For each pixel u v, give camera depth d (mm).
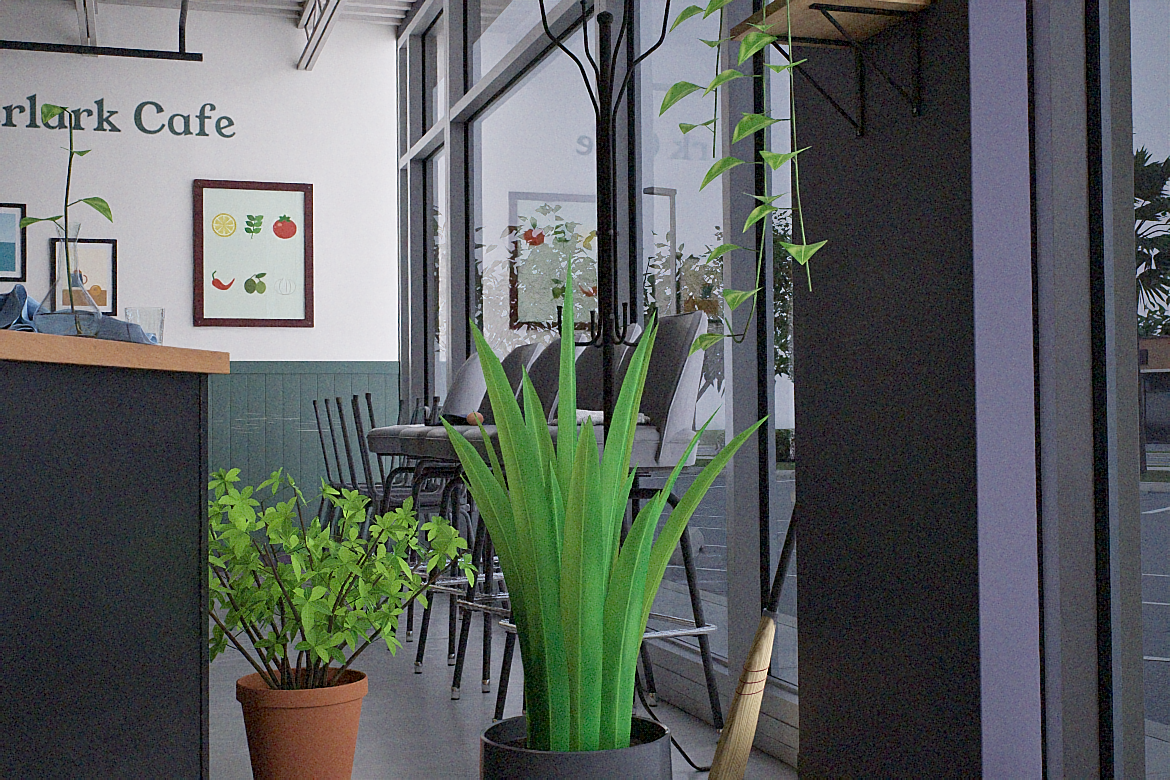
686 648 3942
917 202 2456
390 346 7854
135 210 7466
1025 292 2323
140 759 2430
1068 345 2292
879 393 2582
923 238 2438
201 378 2664
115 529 2361
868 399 2621
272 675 3063
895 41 2525
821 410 2799
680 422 3384
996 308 2305
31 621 2122
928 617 2425
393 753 3373
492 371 1843
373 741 3502
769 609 3012
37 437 2144
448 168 6646
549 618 1952
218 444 7560
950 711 2361
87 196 7396
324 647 2945
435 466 5377
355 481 6393
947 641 2369
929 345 2420
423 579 6927
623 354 3839
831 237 2758
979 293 2297
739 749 3016
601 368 4112
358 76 7841
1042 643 2314
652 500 1966
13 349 2030
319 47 7279
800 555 2889
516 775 1917
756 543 3521
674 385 3377
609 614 1989
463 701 3991
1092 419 2302
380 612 3242
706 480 2115
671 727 3626
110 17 7454
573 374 2048
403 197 7854
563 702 1966
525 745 2069
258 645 2955
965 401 2316
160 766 2497
